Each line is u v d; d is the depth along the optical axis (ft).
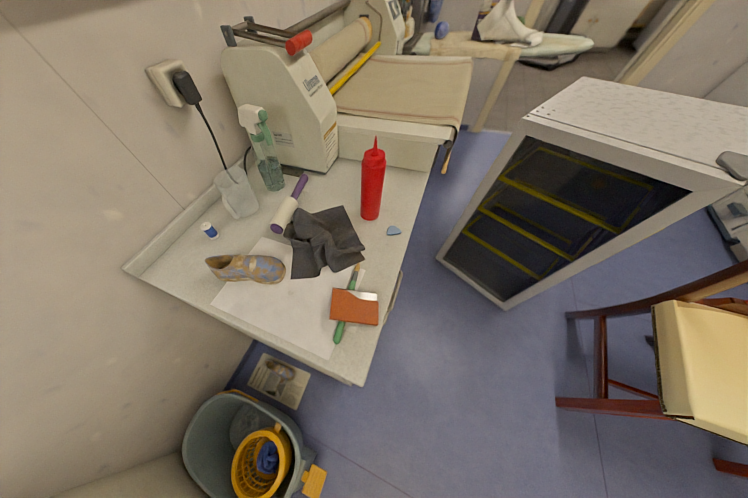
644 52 4.929
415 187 2.011
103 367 1.700
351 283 1.456
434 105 2.151
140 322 1.861
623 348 3.399
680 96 2.175
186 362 2.487
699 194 1.640
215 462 2.663
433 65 2.760
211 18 1.655
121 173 1.443
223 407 2.991
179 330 2.261
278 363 3.641
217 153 2.046
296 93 1.655
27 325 1.260
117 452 2.032
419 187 2.007
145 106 1.452
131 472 2.173
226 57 1.649
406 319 3.925
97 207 1.384
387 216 1.837
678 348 2.116
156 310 1.961
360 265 1.588
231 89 1.851
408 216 1.817
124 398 1.935
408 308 4.035
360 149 2.204
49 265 1.268
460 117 2.016
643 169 1.780
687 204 1.707
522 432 2.949
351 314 1.310
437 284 4.255
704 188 1.609
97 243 1.438
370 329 1.326
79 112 1.197
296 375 3.558
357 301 1.355
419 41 3.869
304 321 1.385
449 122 1.908
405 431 3.055
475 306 3.954
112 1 1.186
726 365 1.954
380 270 1.551
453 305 3.998
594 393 2.697
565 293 3.952
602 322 3.047
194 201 1.955
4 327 1.184
